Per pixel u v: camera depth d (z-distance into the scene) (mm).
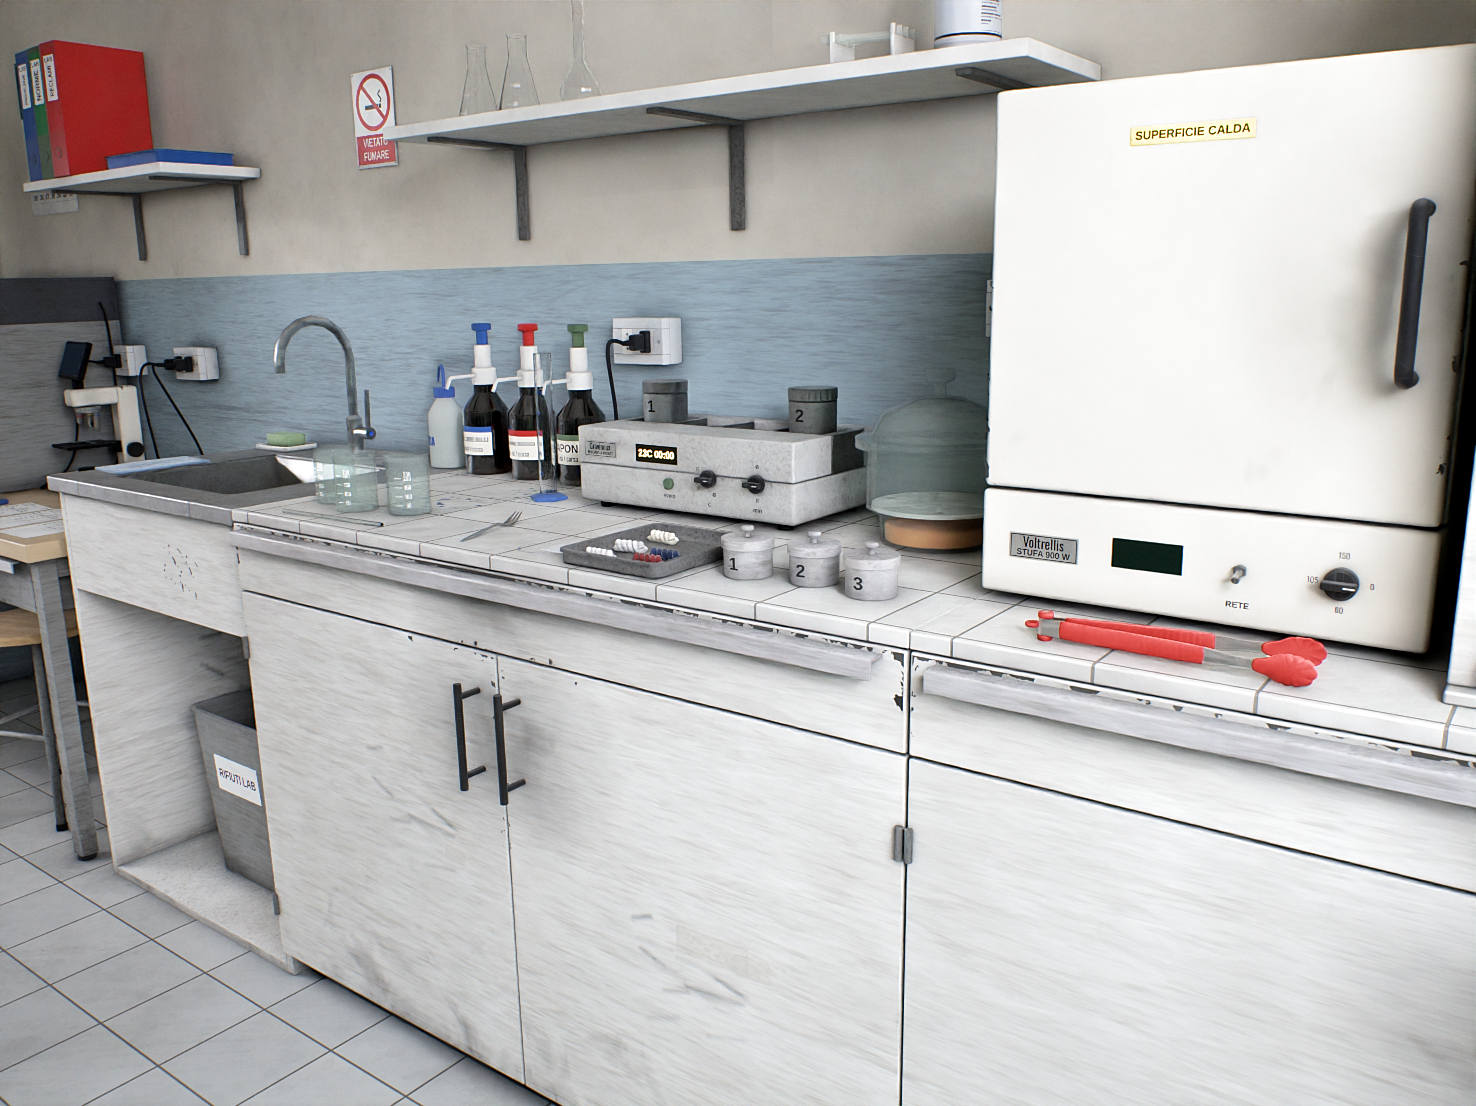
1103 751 1148
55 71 2820
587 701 1570
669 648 1464
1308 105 1080
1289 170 1099
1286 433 1145
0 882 2588
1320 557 1147
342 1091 1902
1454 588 1255
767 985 1472
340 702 1921
